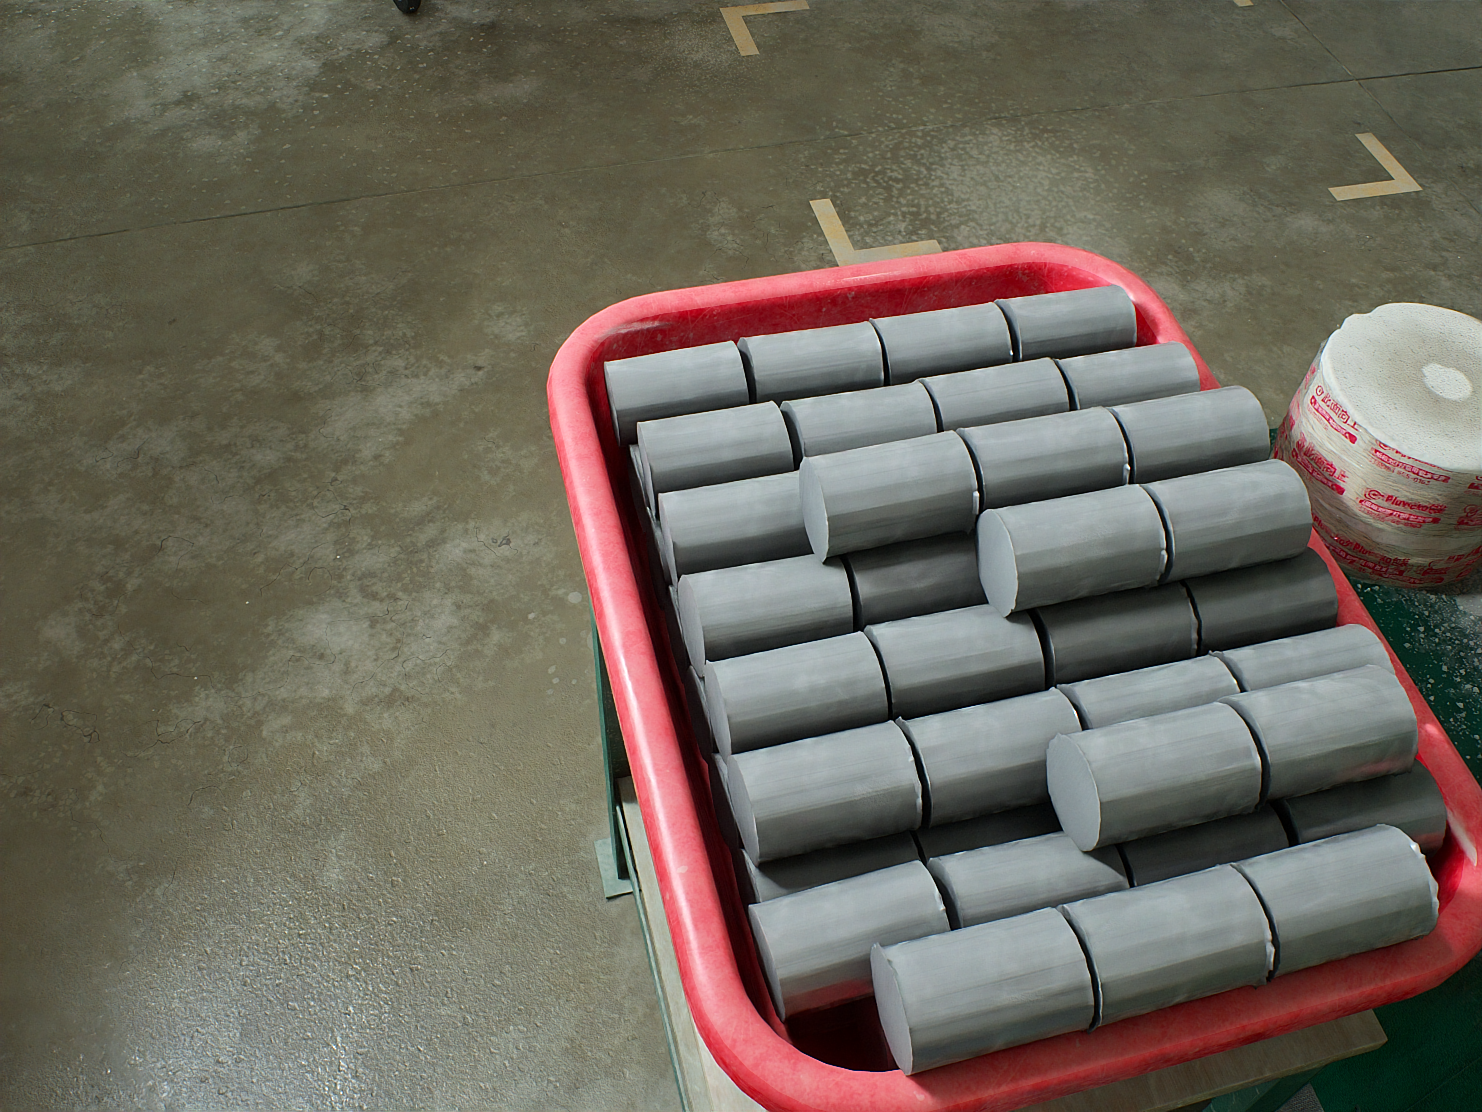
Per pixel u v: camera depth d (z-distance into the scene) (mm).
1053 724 790
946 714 802
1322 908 709
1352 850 730
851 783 765
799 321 1092
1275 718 752
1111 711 796
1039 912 712
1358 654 828
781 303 1076
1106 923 698
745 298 1067
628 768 1579
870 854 794
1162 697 804
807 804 759
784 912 733
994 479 849
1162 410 879
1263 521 835
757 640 842
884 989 702
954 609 873
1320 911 708
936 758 774
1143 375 979
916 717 829
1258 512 834
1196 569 840
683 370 988
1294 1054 907
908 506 840
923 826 801
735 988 721
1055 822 812
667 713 829
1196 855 759
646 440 919
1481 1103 1014
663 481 919
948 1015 670
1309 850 735
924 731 786
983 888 740
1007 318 1045
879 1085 691
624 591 882
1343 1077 1208
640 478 976
